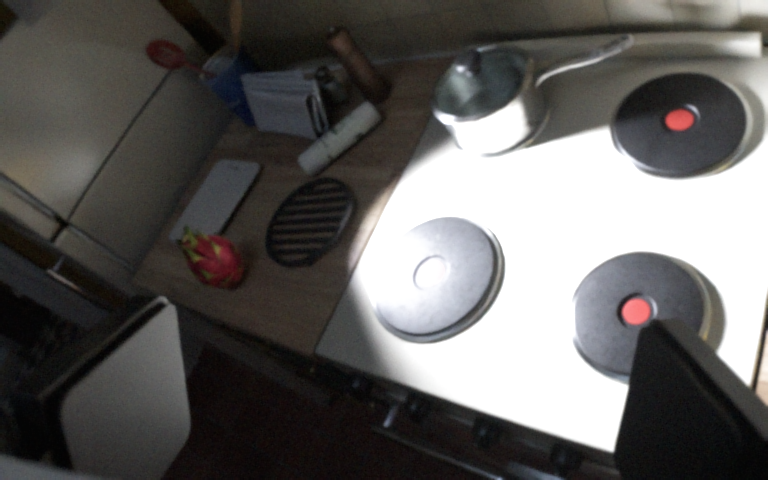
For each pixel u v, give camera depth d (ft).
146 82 3.855
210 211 3.614
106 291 6.533
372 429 2.645
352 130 3.156
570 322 1.936
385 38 3.382
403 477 5.102
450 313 2.224
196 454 6.668
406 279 2.443
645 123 2.200
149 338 0.287
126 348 0.261
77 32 3.377
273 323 2.789
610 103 2.394
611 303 1.877
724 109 2.015
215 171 3.884
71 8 3.307
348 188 2.988
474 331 2.149
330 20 3.444
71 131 3.469
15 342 11.171
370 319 2.462
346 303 2.591
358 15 3.290
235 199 3.523
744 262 1.696
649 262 1.876
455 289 2.275
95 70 3.532
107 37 3.556
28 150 3.251
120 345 0.256
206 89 4.265
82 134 3.535
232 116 4.496
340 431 5.757
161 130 4.013
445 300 2.272
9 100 3.095
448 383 2.084
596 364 1.799
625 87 2.396
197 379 7.415
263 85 3.604
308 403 6.190
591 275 1.978
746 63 2.088
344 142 3.176
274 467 5.933
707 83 2.125
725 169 1.912
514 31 2.854
